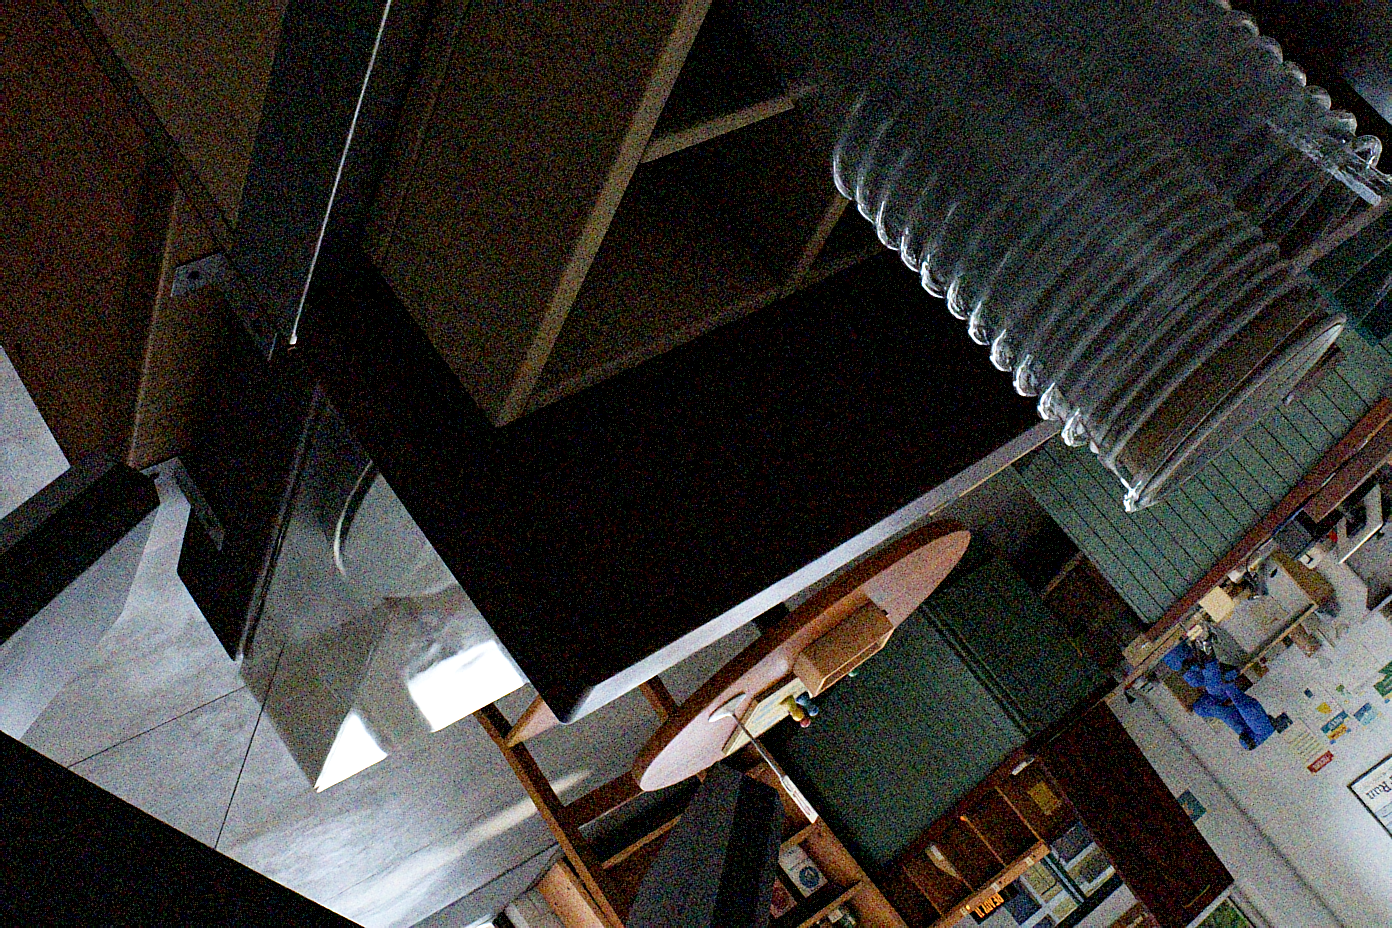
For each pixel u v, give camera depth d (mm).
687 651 508
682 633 489
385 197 514
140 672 3096
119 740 3281
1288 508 5586
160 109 587
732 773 176
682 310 542
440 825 5498
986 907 7318
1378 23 594
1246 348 479
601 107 423
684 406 547
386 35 467
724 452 539
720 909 152
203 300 804
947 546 2686
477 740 4930
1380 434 3536
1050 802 7055
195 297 798
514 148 456
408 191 503
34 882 109
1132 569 6252
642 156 433
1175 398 484
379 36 466
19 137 886
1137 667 8543
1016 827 7273
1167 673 8841
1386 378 3737
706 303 546
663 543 508
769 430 550
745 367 566
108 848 115
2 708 158
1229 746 8937
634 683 497
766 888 160
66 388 933
